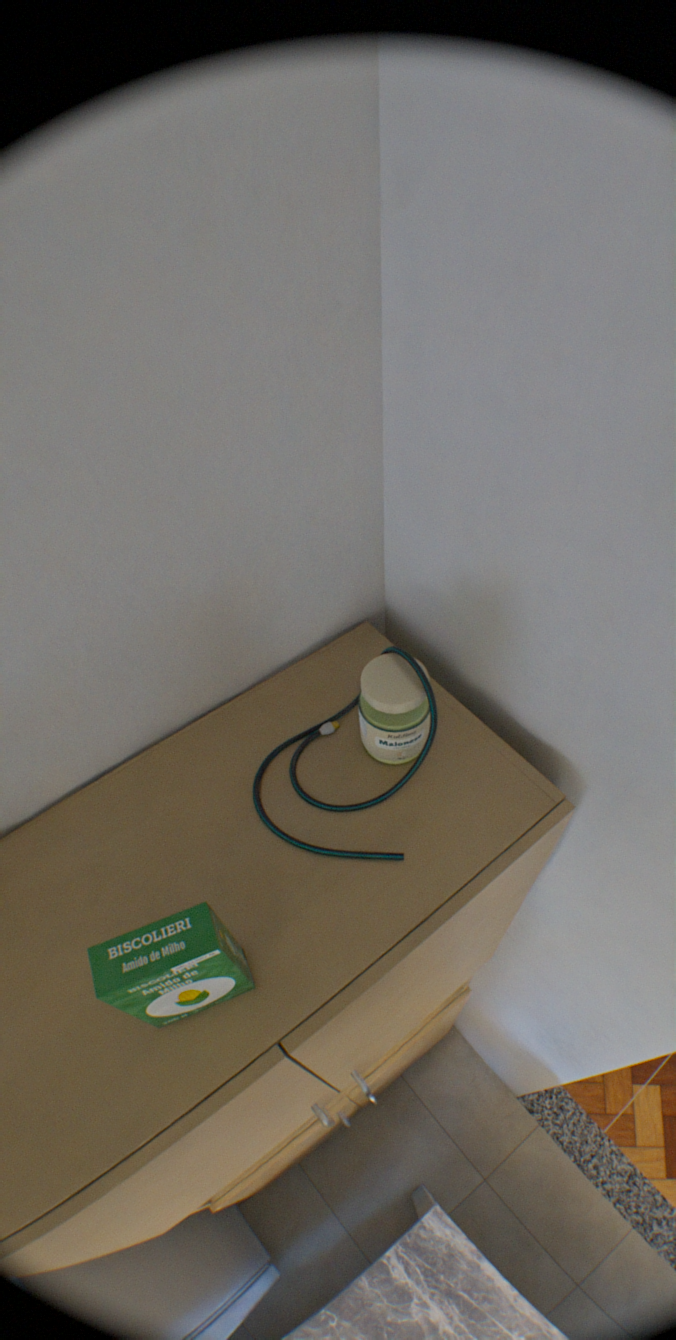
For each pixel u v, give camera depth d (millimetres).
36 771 616
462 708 729
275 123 367
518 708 711
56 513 462
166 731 712
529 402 464
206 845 623
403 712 600
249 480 565
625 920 770
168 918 437
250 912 580
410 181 424
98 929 568
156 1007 467
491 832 629
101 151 315
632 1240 1670
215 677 709
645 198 307
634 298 351
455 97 350
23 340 366
